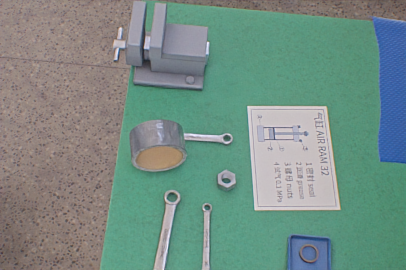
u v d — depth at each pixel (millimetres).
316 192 1256
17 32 2411
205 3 2515
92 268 2019
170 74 1347
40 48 2383
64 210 2102
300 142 1304
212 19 1435
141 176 1254
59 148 2202
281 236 1212
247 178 1263
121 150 1278
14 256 2025
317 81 1374
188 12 1441
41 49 2382
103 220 2093
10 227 2067
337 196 1254
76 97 2296
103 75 2343
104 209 2110
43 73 2335
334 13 2523
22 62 2352
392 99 1361
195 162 1274
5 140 2206
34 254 2031
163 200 1234
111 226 1205
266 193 1250
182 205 1231
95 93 2307
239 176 1264
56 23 2438
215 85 1357
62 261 2025
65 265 2020
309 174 1273
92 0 2495
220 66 1379
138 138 1197
